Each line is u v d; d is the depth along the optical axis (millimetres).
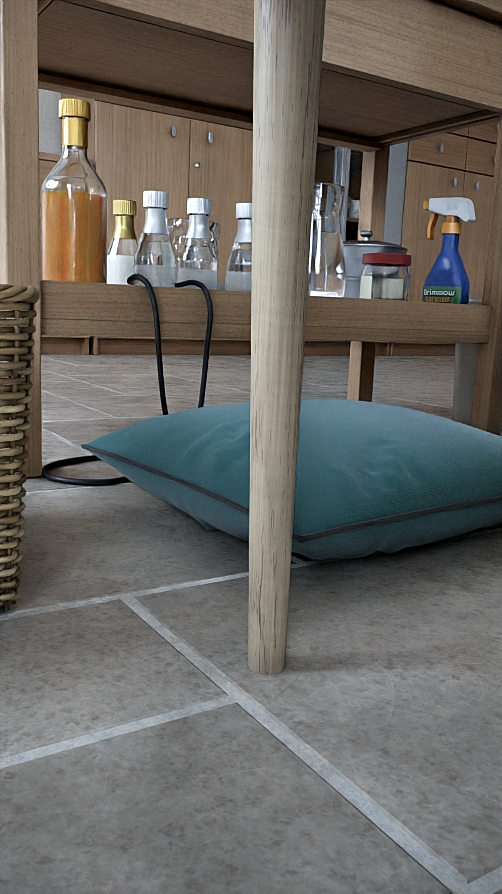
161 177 3094
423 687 435
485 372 1321
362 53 1063
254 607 435
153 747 364
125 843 299
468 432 732
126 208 1081
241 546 680
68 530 705
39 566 606
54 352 3049
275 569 426
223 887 278
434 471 642
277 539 421
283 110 363
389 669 455
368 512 579
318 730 386
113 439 803
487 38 1183
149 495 848
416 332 1217
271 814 319
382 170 1541
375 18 1065
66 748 362
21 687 416
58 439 1169
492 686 440
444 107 1253
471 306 1274
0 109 823
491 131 4036
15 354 469
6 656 451
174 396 1792
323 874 286
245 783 340
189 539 693
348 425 695
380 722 396
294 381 401
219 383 2146
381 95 1200
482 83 1194
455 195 3980
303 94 362
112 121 2946
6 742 363
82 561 622
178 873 284
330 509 561
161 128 3057
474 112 1291
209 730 381
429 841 307
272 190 373
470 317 1277
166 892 274
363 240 1348
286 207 374
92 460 1019
